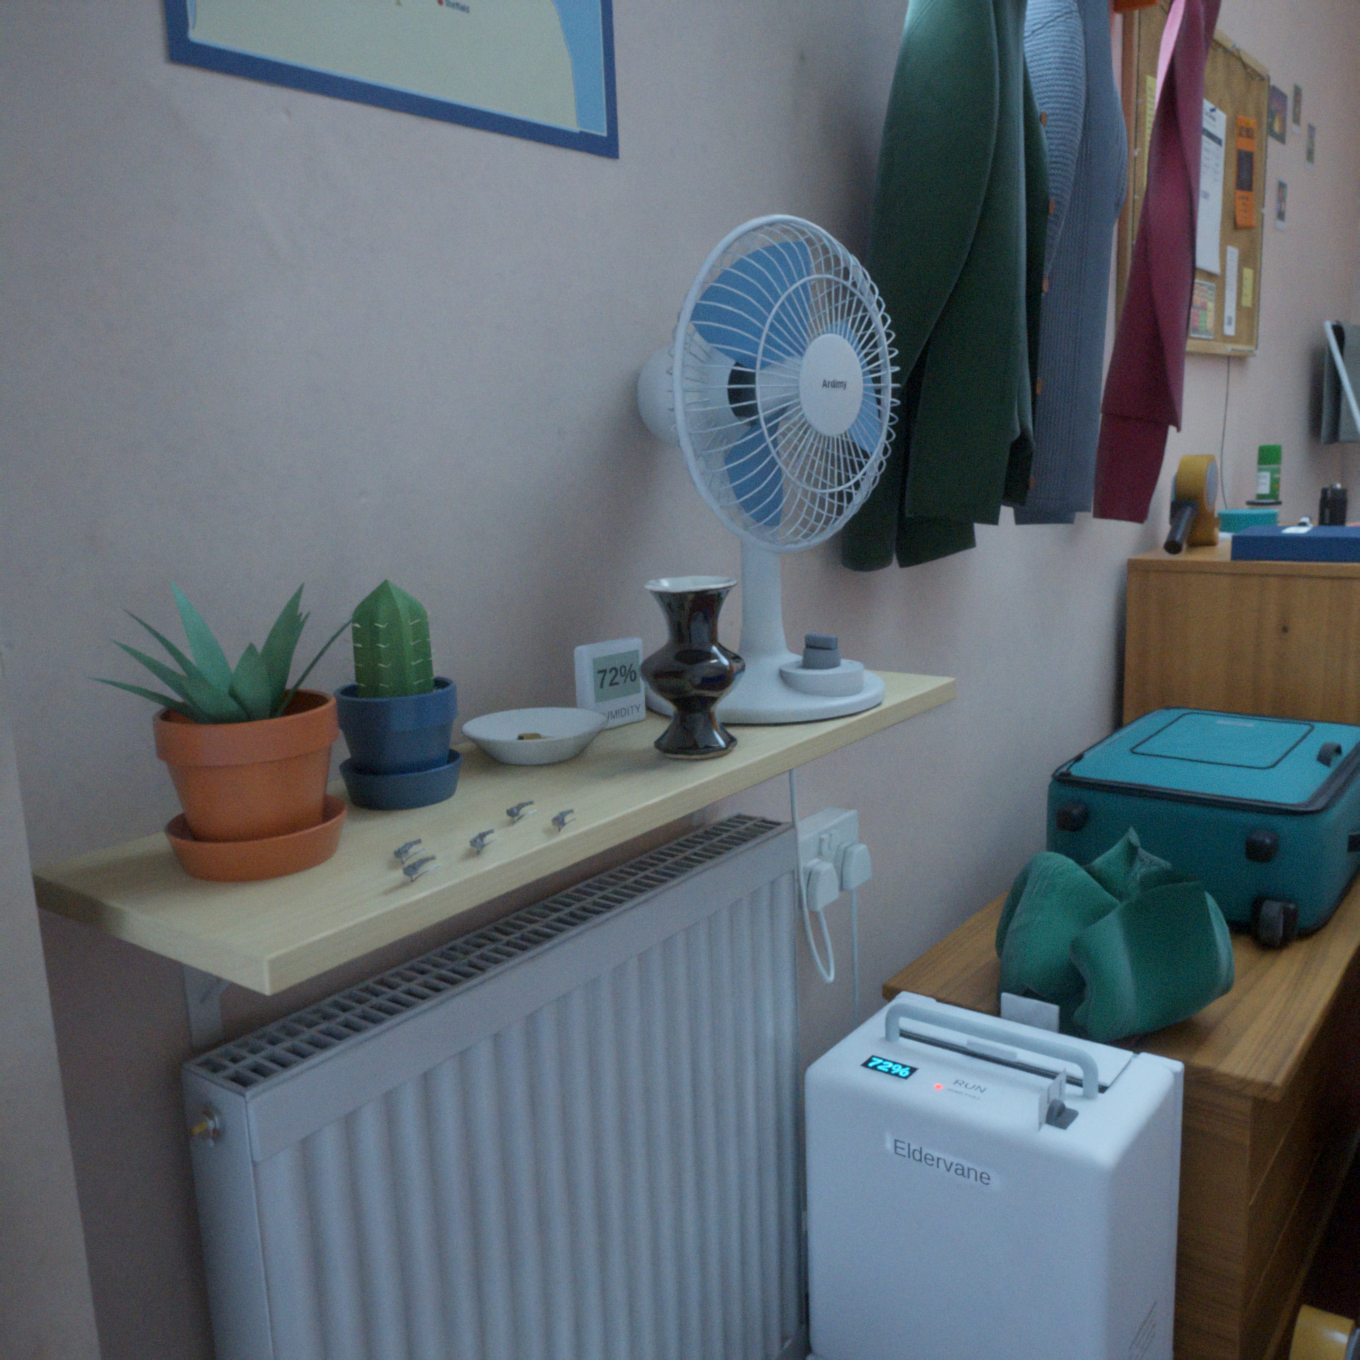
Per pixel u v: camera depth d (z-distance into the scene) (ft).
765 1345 4.202
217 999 2.766
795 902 4.099
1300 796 5.102
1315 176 10.290
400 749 2.700
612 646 3.353
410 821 2.641
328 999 2.886
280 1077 2.548
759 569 3.563
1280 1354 4.773
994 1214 3.701
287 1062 2.628
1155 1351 4.027
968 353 4.235
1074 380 4.968
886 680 3.886
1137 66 6.625
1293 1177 4.819
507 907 3.487
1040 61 4.690
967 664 5.748
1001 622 6.012
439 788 2.752
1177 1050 4.245
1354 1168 5.903
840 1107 3.969
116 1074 2.606
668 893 3.523
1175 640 7.101
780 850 3.972
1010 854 6.350
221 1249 2.638
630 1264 3.561
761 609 3.583
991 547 5.847
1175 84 5.938
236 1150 2.530
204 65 2.563
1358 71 11.243
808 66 4.309
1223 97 7.977
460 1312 3.014
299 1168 2.593
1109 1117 3.676
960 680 5.703
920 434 4.325
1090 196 4.855
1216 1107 4.177
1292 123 9.528
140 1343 2.703
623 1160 3.493
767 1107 4.056
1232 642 6.921
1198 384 8.212
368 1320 2.800
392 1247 2.816
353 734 2.709
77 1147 2.552
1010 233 4.193
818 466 4.582
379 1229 2.781
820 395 3.297
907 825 5.403
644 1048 3.526
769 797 4.510
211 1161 2.598
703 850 3.836
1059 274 4.886
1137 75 6.632
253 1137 2.500
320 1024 2.763
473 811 2.694
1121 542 7.280
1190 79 5.959
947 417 4.289
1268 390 9.670
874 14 4.622
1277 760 5.452
